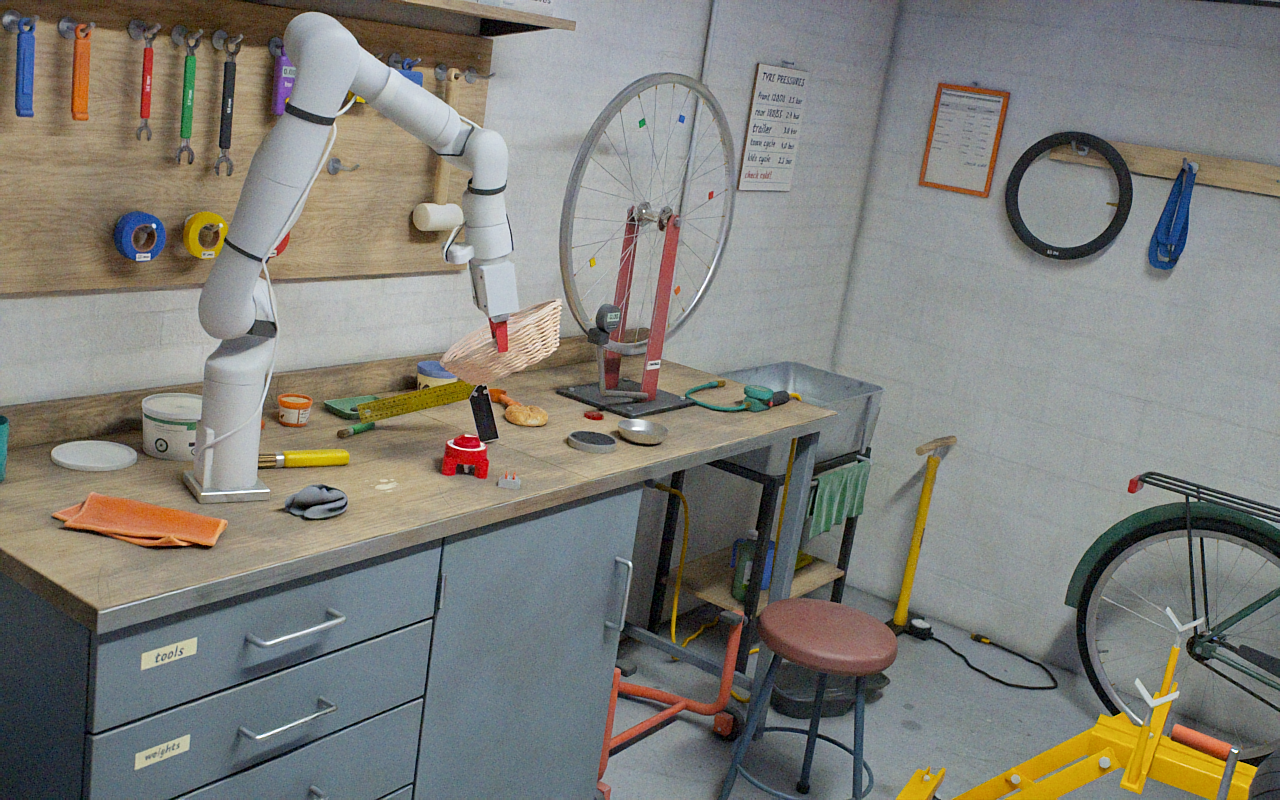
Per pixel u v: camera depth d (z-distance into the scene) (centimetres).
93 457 214.1
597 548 254.6
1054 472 412.4
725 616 326.6
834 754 341.2
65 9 202.8
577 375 320.6
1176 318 385.7
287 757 200.5
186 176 227.7
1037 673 410.6
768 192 390.5
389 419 261.6
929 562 441.3
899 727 361.3
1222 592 386.1
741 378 397.1
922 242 430.7
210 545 186.1
